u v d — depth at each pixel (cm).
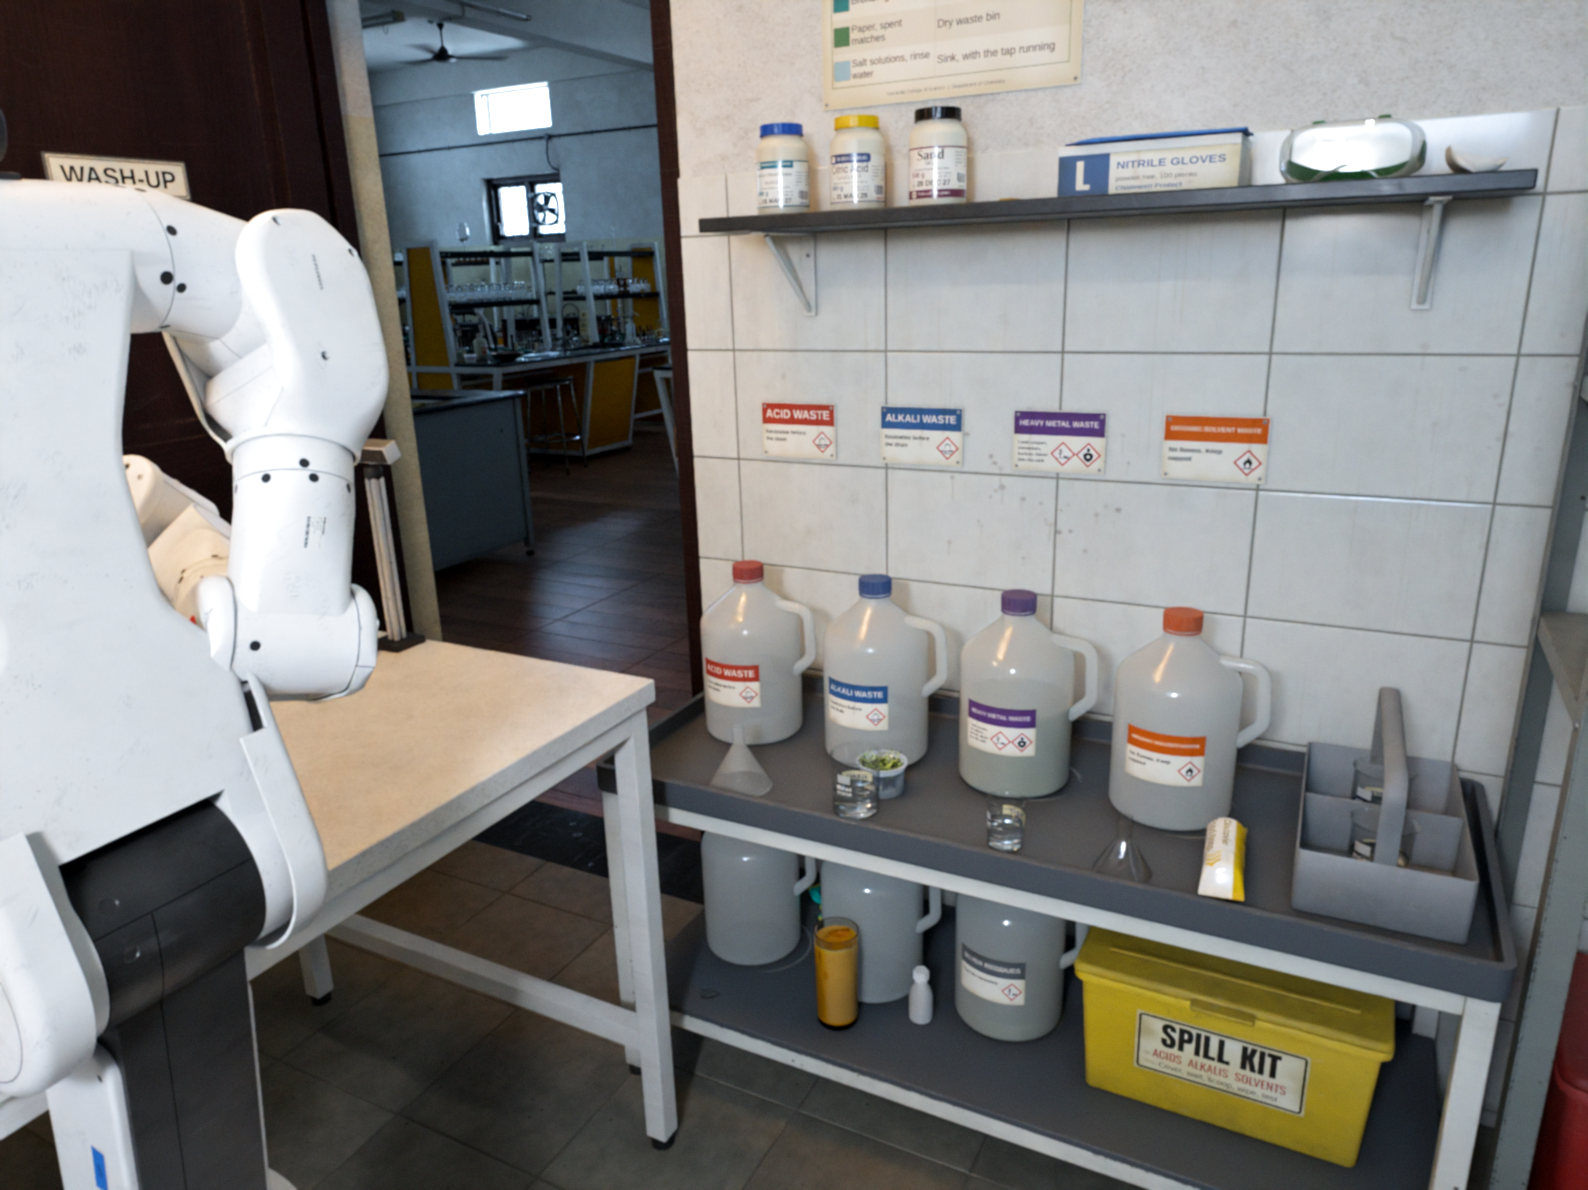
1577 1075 127.7
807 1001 179.2
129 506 72.5
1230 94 149.4
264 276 78.5
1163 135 138.5
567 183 1154.2
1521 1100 126.3
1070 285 165.8
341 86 241.8
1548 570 146.2
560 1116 179.5
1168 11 150.1
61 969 66.4
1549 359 140.4
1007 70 161.7
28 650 67.1
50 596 68.2
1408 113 140.6
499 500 518.1
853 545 195.7
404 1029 201.6
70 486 69.3
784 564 203.7
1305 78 144.8
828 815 152.9
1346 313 149.7
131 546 72.6
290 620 81.2
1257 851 146.7
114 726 71.6
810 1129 175.0
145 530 104.3
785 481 198.7
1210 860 136.0
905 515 189.3
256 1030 202.6
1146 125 155.3
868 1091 164.5
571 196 1156.3
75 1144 80.2
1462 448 147.6
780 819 156.5
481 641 415.7
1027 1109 154.8
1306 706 166.4
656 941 161.7
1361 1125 140.2
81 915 69.3
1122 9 152.7
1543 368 140.9
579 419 798.5
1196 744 147.5
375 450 157.8
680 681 368.4
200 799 76.7
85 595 70.0
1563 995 121.1
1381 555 155.8
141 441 203.5
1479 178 121.7
